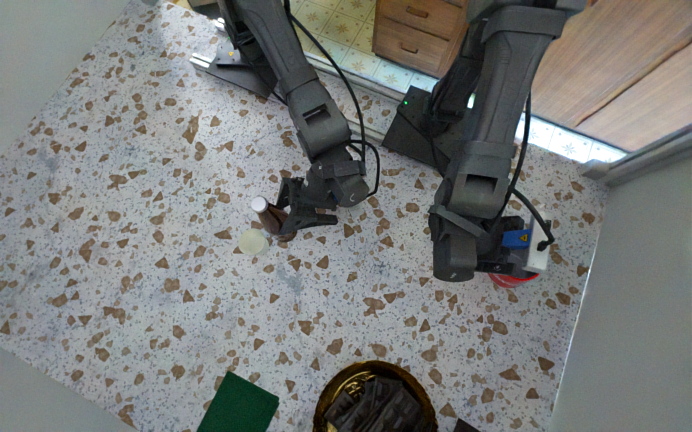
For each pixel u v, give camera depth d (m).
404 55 1.674
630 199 0.658
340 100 0.807
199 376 0.636
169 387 0.631
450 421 0.609
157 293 0.682
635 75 1.242
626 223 0.640
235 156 0.768
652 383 0.457
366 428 0.515
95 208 0.736
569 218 0.715
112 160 0.769
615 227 0.664
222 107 0.806
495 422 0.607
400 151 0.726
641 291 0.539
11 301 0.681
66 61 0.820
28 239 0.718
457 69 0.461
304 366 0.639
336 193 0.488
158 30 0.876
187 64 0.843
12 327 0.666
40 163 0.769
